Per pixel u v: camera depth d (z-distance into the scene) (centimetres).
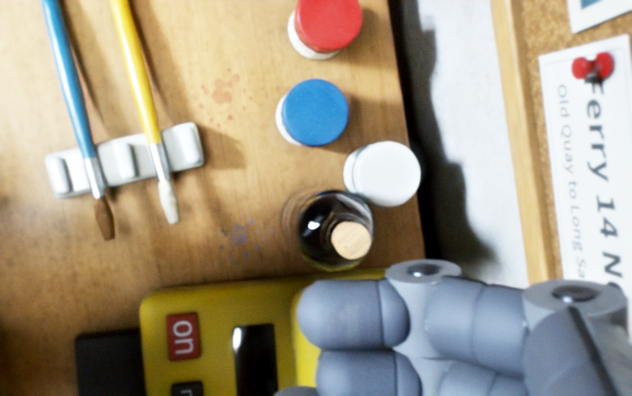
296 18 31.8
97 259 34.2
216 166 35.0
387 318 11.9
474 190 35.3
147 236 34.6
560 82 22.9
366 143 36.5
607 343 8.9
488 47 30.6
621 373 8.2
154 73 34.2
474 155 34.4
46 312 33.9
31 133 33.2
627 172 20.2
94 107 33.7
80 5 33.3
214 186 35.1
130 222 34.4
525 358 9.7
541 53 24.0
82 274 34.1
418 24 39.2
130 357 33.6
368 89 36.3
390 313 11.9
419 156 43.3
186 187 34.8
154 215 34.6
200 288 33.2
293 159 35.8
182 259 35.0
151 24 34.0
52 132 33.4
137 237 34.5
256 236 35.6
